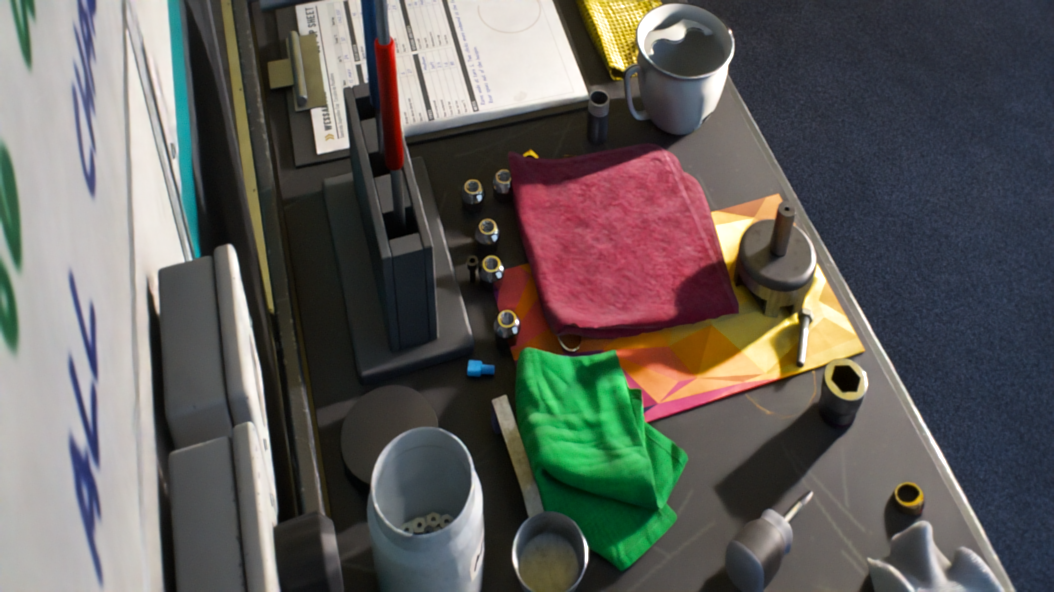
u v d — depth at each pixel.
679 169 1.004
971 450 1.976
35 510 0.198
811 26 2.752
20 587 0.178
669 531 0.774
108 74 0.383
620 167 0.994
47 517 0.206
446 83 1.062
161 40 0.785
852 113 2.548
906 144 2.489
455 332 0.861
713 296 0.898
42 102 0.263
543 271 0.900
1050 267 2.269
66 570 0.213
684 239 0.937
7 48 0.232
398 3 1.138
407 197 0.824
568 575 0.748
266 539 0.434
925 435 0.840
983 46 2.734
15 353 0.202
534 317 0.888
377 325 0.862
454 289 0.889
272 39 1.100
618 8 1.155
